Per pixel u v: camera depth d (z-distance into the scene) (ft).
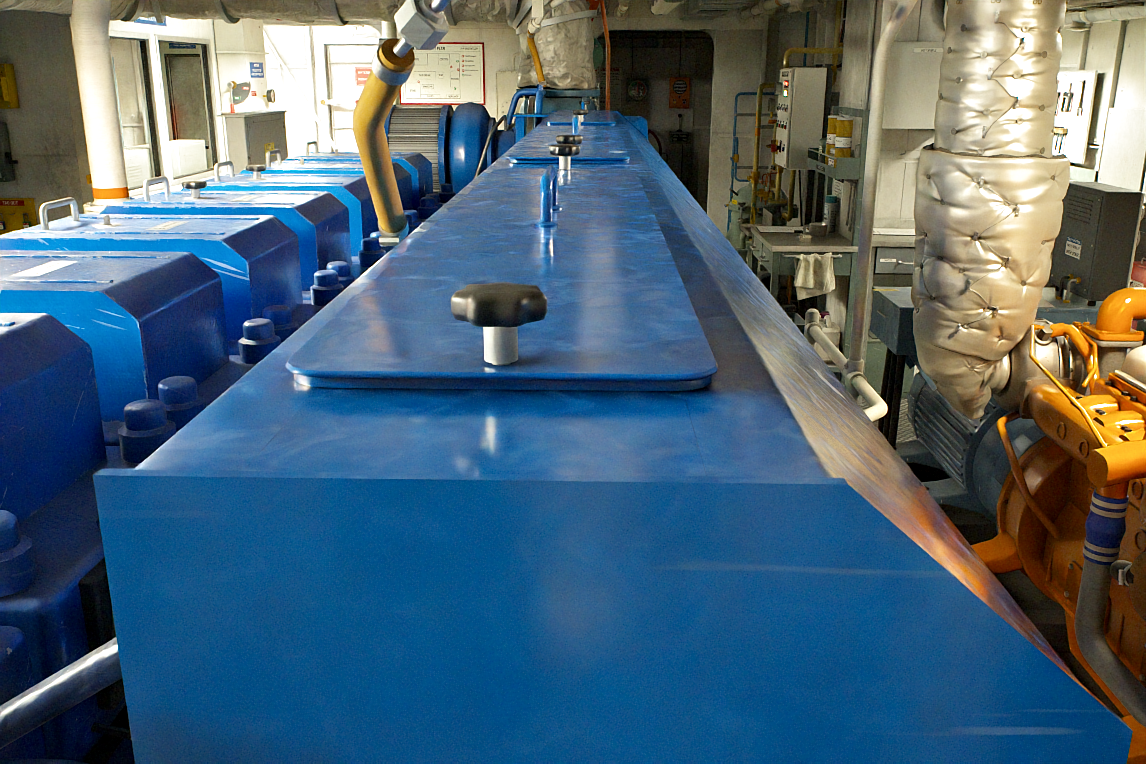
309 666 1.081
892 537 1.021
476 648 1.070
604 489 1.013
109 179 9.963
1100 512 7.211
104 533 1.040
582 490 1.014
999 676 1.065
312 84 30.940
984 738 1.088
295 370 1.320
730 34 23.952
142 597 1.061
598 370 1.315
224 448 1.122
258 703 1.096
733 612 1.050
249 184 7.516
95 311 3.840
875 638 1.055
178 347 4.221
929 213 9.574
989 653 1.057
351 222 7.519
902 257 16.588
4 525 2.639
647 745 1.100
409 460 1.090
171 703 1.098
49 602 2.643
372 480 1.016
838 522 1.017
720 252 3.062
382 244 3.258
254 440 1.147
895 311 12.234
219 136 22.994
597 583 1.044
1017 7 8.762
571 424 1.204
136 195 18.903
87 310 3.839
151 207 6.253
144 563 1.049
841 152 16.325
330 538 1.036
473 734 1.101
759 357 1.499
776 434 1.173
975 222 9.216
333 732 1.105
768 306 2.626
